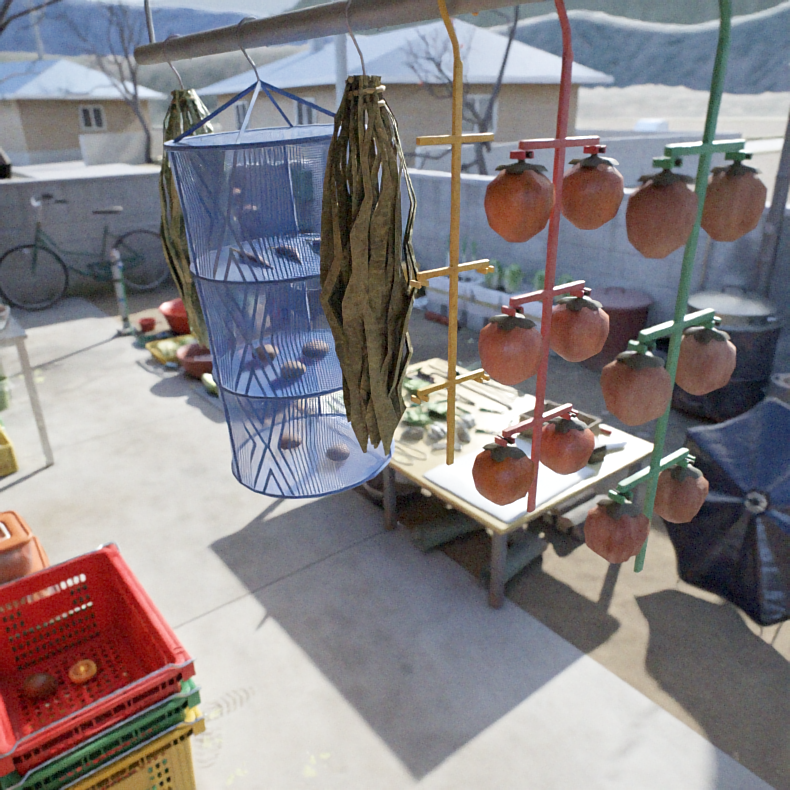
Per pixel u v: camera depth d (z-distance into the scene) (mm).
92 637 2230
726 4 414
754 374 3933
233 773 2008
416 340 5708
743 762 2018
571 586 2767
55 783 1609
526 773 1993
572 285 608
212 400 4558
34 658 2130
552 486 2671
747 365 3900
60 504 3402
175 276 1194
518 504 2543
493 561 2574
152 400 4605
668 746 2068
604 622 2572
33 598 2245
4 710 1847
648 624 2560
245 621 2603
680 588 2747
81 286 7235
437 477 2740
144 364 5262
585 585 2774
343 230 790
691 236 474
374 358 798
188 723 1783
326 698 2258
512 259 6002
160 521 3247
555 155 546
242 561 2949
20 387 4863
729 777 1970
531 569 2871
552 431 671
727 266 4501
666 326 489
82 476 3660
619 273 5172
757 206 475
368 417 838
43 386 4873
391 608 2657
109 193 7122
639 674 2336
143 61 1155
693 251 480
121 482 3594
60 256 6701
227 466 3736
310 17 742
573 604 2666
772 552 2493
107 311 6682
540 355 569
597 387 4696
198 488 3524
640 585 2768
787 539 2454
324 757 2053
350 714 2197
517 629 2540
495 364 566
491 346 564
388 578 2827
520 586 2767
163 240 1181
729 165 484
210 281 905
